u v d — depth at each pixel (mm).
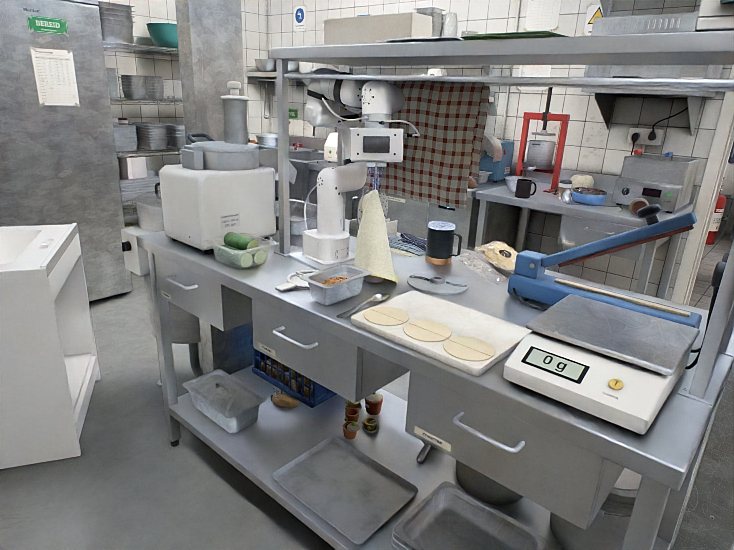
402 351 1079
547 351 953
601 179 3117
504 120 3440
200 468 1999
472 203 3001
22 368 1853
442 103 1439
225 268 1519
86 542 1657
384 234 1413
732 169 6000
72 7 2880
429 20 1397
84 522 1732
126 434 2175
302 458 1769
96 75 3059
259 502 1846
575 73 3095
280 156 1564
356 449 1809
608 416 843
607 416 845
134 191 3822
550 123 3260
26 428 1930
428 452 1838
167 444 2125
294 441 1866
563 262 1308
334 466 1746
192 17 1773
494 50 1039
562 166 3271
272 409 2047
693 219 1091
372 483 1677
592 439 839
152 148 3856
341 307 1278
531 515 1578
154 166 4302
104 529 1708
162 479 1935
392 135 1341
